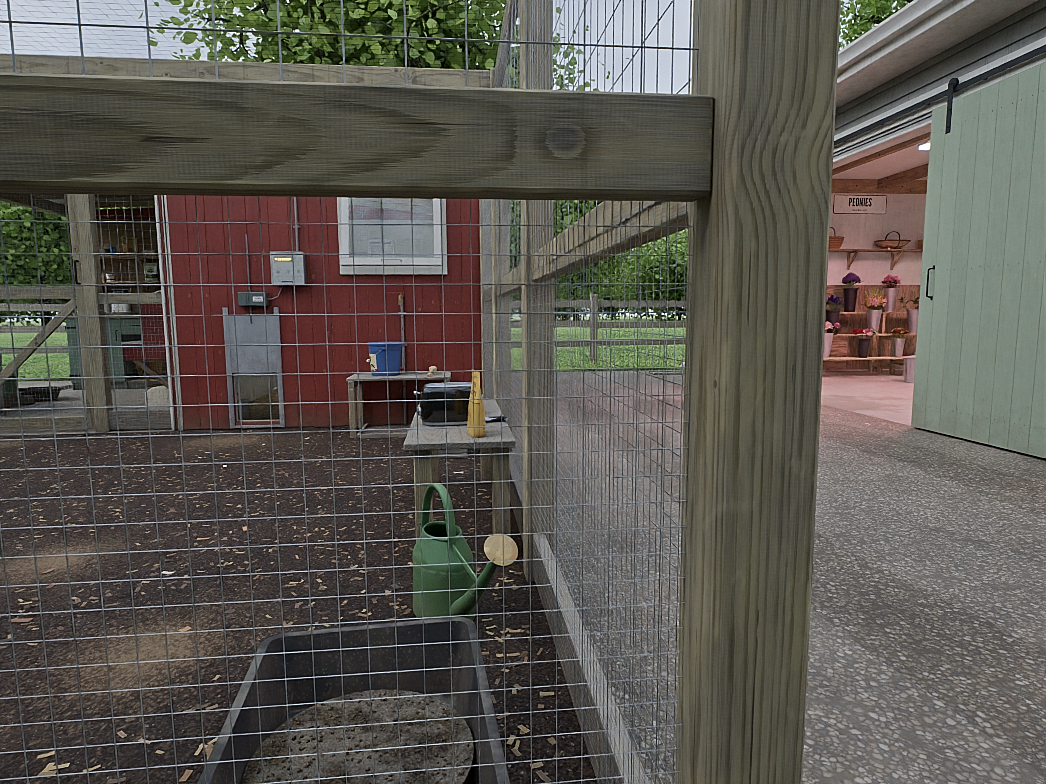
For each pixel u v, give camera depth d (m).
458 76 3.192
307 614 1.794
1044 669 1.490
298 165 0.482
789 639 0.543
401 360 4.820
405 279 4.751
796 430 0.521
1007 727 1.284
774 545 0.531
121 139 0.466
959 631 1.670
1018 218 3.683
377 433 4.381
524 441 1.968
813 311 0.510
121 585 1.997
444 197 0.525
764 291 0.503
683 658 0.610
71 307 4.569
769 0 0.477
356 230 8.054
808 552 0.535
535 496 1.965
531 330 1.902
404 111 0.485
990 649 1.580
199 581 2.023
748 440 0.517
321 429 4.718
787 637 0.542
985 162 3.902
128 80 0.462
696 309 0.560
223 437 4.434
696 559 0.572
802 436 0.522
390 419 4.865
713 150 0.517
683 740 0.615
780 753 0.555
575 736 1.267
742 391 0.511
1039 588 1.926
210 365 4.669
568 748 1.232
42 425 4.636
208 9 17.295
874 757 1.201
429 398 2.389
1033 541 2.318
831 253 8.856
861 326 9.029
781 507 0.527
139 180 0.471
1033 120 3.576
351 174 0.487
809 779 1.146
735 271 0.499
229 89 0.470
